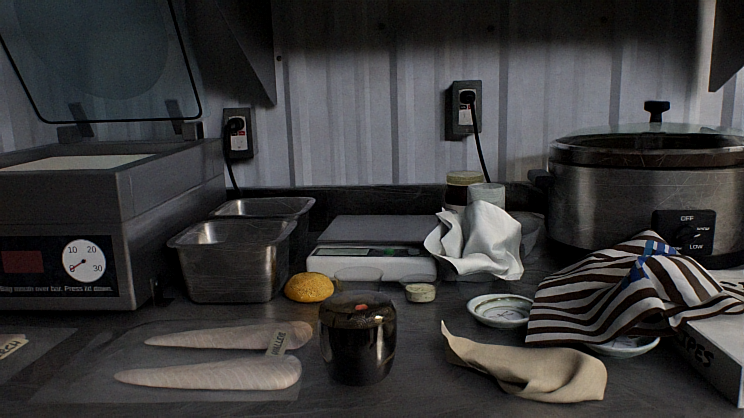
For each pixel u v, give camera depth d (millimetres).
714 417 561
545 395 593
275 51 1259
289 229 918
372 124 1279
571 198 970
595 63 1216
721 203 893
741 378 567
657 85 1217
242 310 866
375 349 622
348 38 1242
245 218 1018
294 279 895
